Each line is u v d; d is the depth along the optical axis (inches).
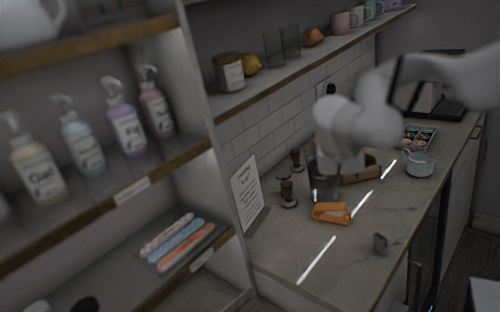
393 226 37.83
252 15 45.12
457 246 76.36
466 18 62.22
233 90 36.11
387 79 22.28
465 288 67.02
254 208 42.90
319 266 34.84
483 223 77.82
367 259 34.46
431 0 64.50
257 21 46.06
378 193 43.46
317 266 34.89
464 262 72.33
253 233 41.26
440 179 43.56
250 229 42.02
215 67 35.57
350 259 34.88
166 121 30.91
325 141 24.18
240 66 35.82
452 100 63.48
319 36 47.79
